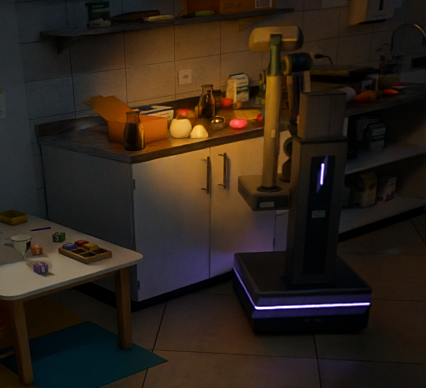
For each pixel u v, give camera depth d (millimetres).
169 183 2999
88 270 2638
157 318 3200
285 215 3465
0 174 3318
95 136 3244
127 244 3075
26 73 3194
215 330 3048
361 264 3593
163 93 3629
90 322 3204
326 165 2616
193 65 3662
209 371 2736
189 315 3203
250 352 2848
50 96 3300
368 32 4251
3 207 3393
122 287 2794
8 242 2995
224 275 3508
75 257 2738
